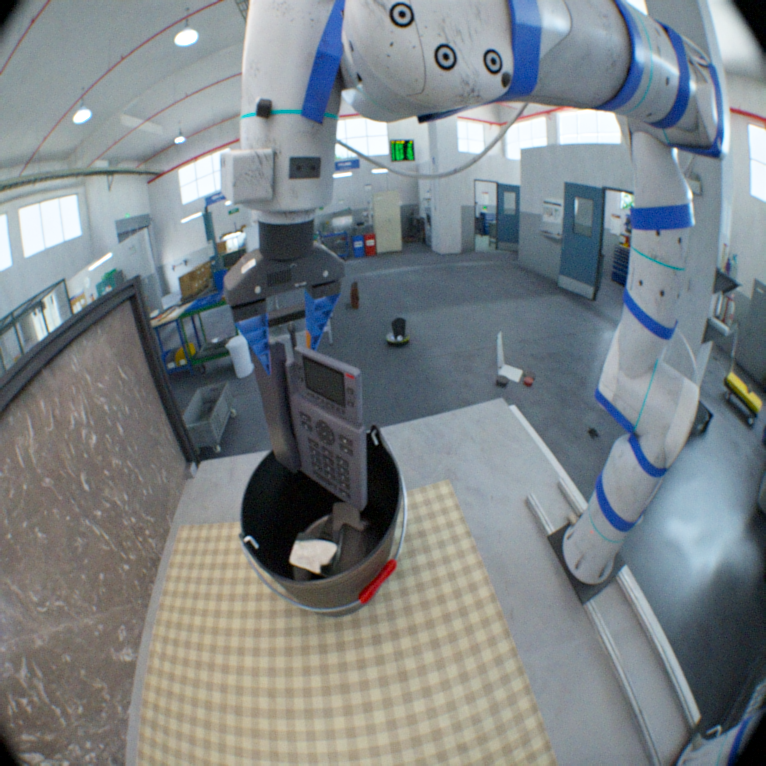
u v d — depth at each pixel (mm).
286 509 626
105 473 433
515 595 489
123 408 541
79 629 210
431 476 797
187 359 3479
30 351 207
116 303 494
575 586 436
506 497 698
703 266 1140
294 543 642
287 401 402
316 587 372
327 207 11470
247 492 510
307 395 365
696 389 221
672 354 1744
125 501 490
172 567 568
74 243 4748
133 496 527
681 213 162
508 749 251
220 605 511
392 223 8756
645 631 288
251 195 182
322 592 390
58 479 273
